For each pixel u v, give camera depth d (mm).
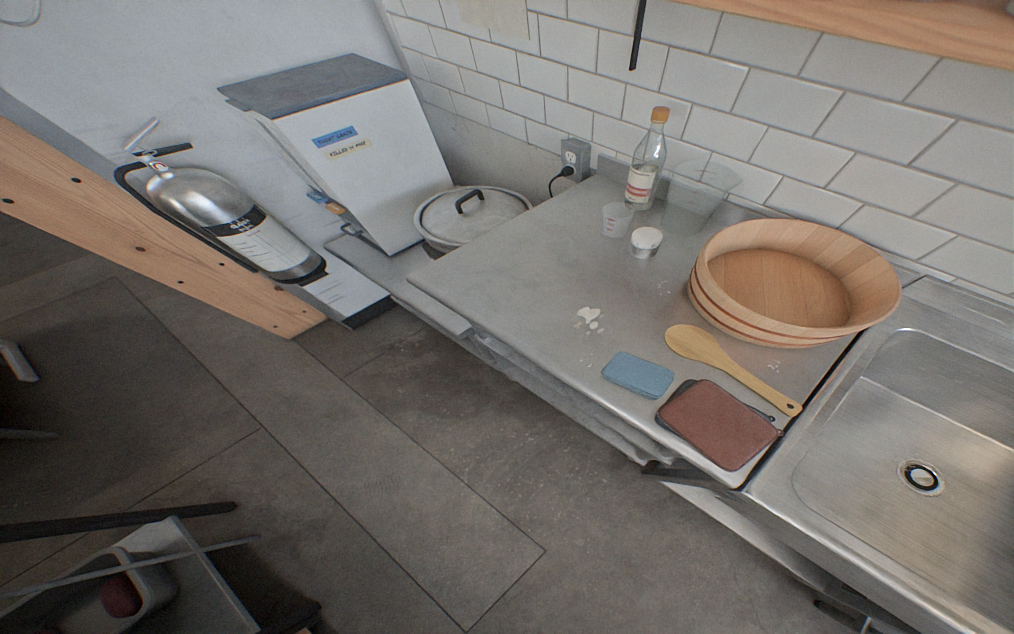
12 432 1224
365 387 1462
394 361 1532
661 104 637
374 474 1273
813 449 683
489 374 1502
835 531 437
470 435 1356
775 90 520
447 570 1116
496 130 970
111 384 1457
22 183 779
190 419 1378
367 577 1104
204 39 720
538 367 947
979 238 520
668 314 625
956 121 437
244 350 1554
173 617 883
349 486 1250
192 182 765
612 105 698
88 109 685
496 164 1109
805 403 545
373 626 1038
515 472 1282
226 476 1264
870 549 427
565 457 1314
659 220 767
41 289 1733
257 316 1398
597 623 1048
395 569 1116
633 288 658
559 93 748
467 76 866
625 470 1290
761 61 502
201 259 1122
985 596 558
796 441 499
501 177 1152
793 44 467
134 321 1633
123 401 1416
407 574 1109
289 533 1167
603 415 874
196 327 1619
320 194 979
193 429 1357
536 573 1114
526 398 1443
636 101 661
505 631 1035
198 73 747
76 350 1544
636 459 1110
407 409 1411
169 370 1495
